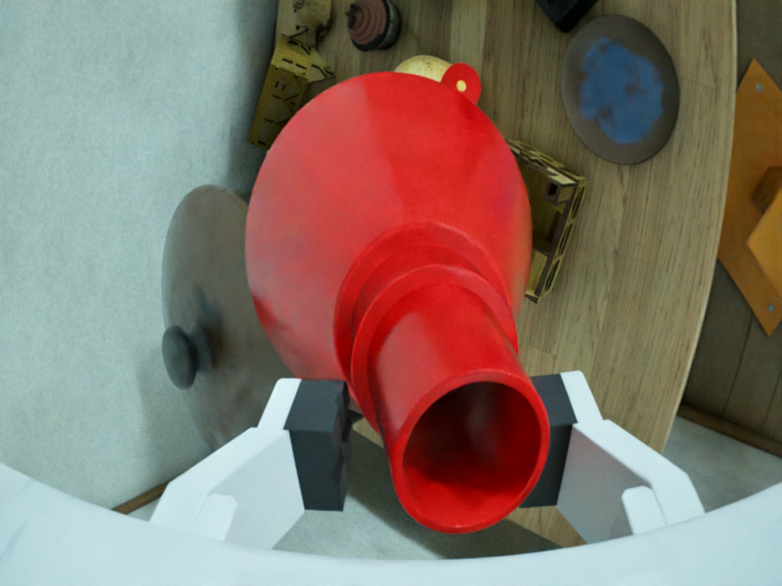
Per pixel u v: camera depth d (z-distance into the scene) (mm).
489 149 152
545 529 497
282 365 332
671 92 327
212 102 597
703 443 894
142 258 564
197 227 372
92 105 446
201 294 370
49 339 459
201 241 366
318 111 160
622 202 392
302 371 160
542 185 439
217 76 591
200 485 65
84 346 508
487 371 61
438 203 109
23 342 425
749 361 903
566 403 79
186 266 383
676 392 379
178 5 503
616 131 374
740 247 883
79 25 396
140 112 507
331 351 110
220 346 362
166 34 504
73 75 411
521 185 174
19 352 421
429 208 107
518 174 176
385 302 88
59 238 450
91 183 473
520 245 141
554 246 396
